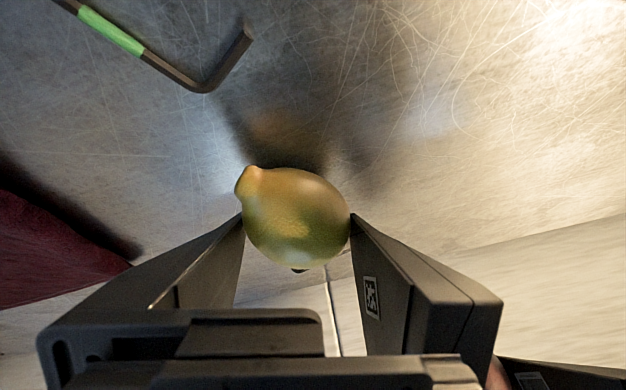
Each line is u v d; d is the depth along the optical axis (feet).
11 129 0.314
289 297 1.017
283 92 0.330
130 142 0.354
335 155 0.436
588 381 0.406
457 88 0.366
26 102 0.292
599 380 0.394
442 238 0.802
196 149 0.381
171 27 0.256
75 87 0.287
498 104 0.402
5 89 0.278
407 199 0.585
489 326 0.207
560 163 0.564
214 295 0.296
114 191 0.424
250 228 0.357
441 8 0.280
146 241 0.558
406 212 0.633
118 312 0.176
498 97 0.391
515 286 0.852
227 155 0.399
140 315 0.174
